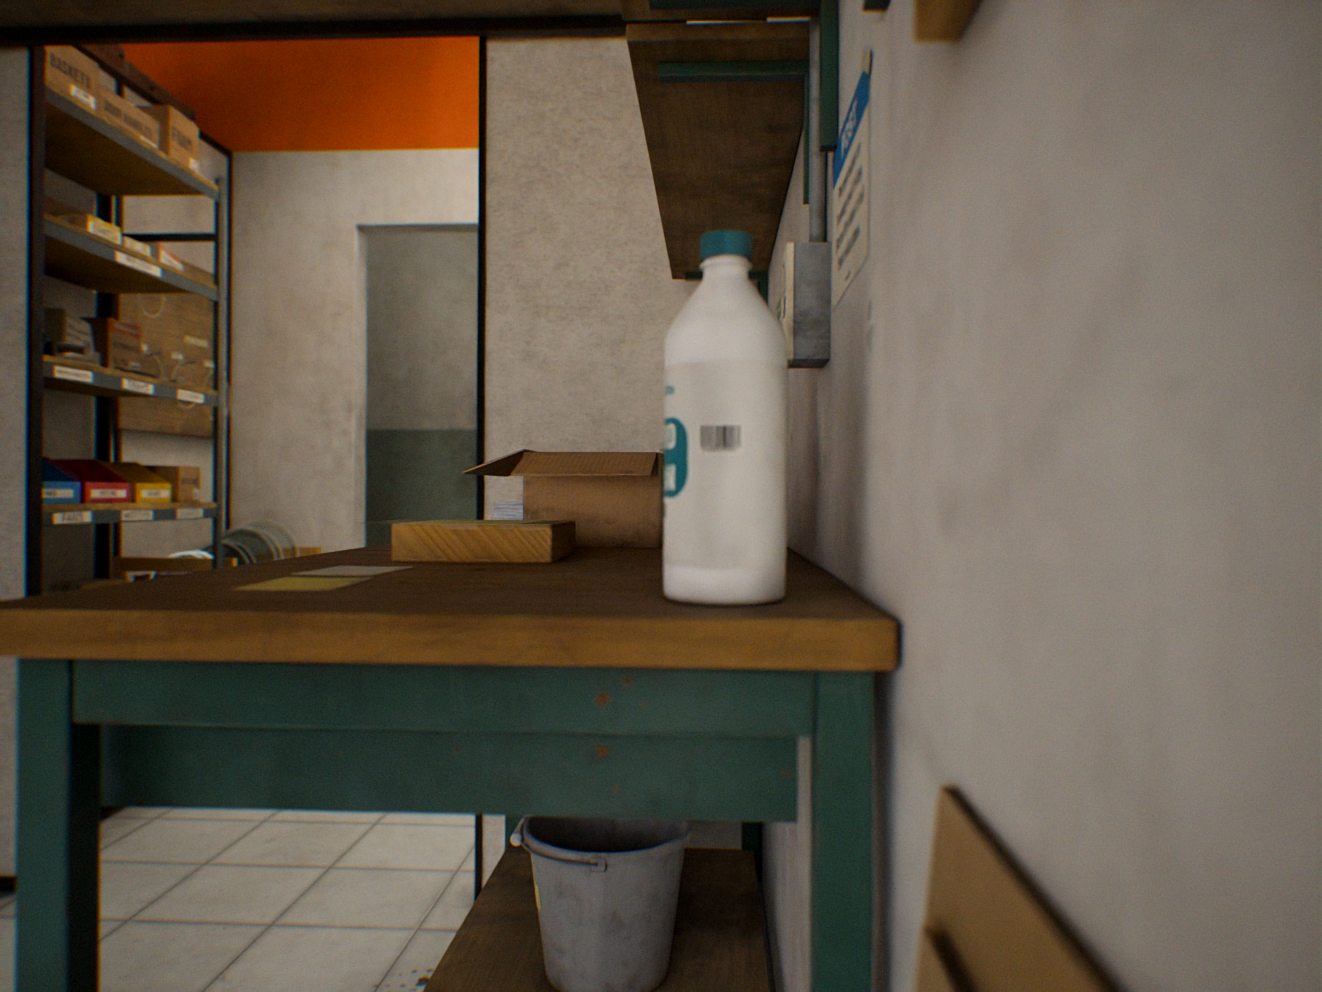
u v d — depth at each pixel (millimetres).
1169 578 236
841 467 842
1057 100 315
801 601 656
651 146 1290
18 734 610
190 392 3118
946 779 459
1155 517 243
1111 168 271
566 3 2067
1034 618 335
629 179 2177
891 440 606
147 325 3598
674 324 650
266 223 4273
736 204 1546
